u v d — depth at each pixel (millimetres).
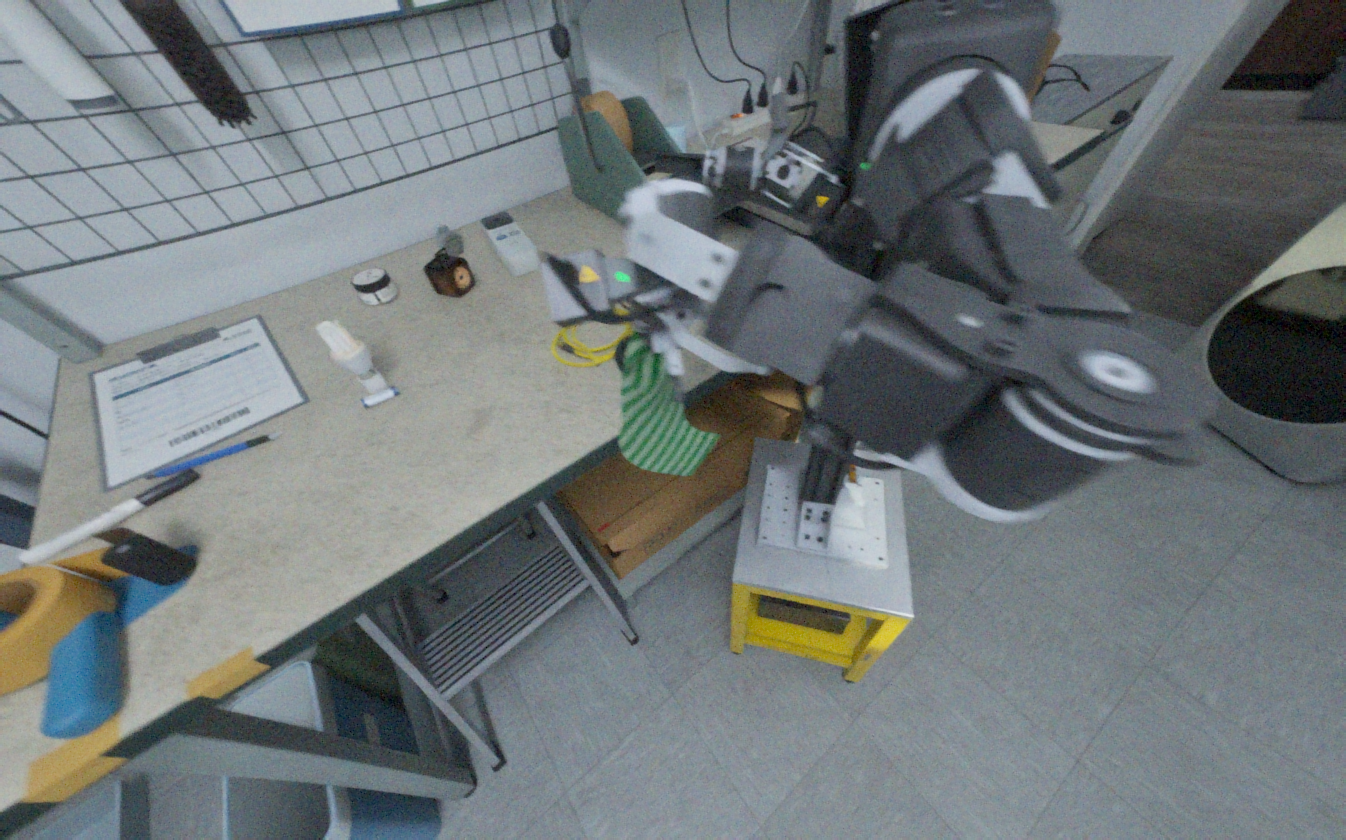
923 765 1075
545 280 315
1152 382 191
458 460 619
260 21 723
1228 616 1229
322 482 616
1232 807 1019
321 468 632
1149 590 1276
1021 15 363
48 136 733
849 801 1046
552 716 1202
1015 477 218
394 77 888
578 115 881
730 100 1332
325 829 945
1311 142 2594
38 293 806
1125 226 2343
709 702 1187
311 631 498
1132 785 1040
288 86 777
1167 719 1106
